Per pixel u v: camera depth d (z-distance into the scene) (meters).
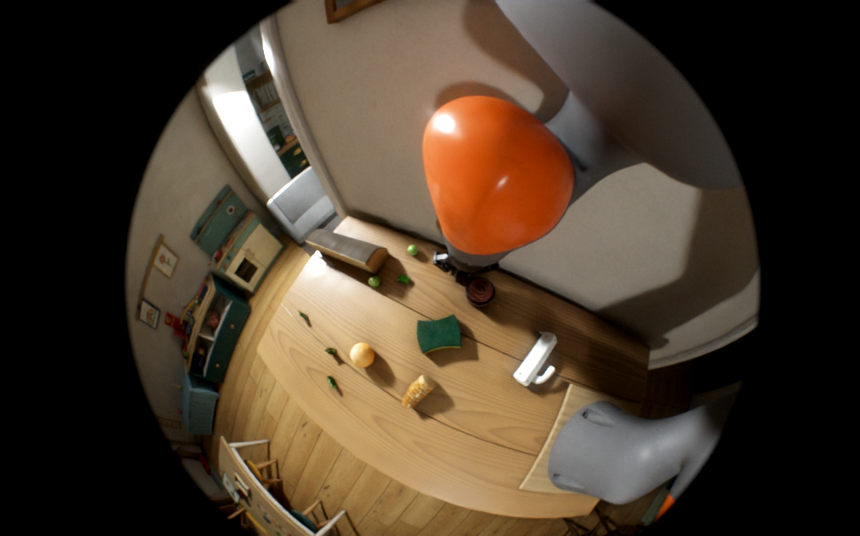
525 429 0.296
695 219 0.088
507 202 0.098
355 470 0.743
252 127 0.487
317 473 0.683
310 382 0.346
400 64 0.146
